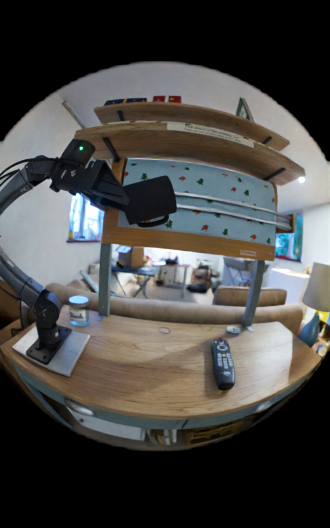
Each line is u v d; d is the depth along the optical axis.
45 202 0.928
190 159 0.528
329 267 0.384
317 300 0.417
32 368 0.228
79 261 1.590
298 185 1.522
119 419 0.234
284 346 0.402
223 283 4.079
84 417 0.388
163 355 0.419
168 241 0.571
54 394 0.238
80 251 1.593
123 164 0.472
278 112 0.471
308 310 1.881
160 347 0.459
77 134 0.371
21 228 0.732
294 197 1.980
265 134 0.413
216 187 0.448
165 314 0.669
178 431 0.521
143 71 0.426
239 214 0.439
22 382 0.308
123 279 3.707
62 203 1.148
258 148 0.353
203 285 3.703
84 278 1.373
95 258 2.015
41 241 0.957
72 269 1.455
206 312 0.675
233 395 0.243
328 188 1.004
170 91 0.673
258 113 0.646
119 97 0.739
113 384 0.279
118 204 0.373
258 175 0.521
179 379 0.320
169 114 0.455
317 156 0.626
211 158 0.491
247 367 0.341
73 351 0.349
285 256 2.865
